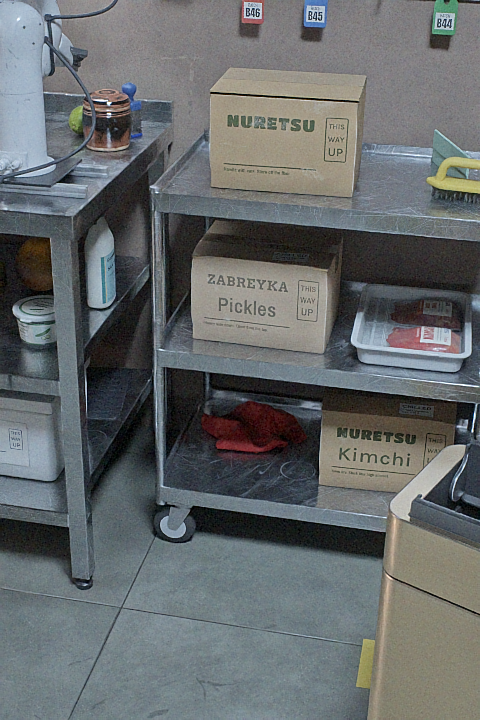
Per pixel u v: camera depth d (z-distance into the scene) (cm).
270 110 209.4
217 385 285.8
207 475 248.0
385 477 241.7
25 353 220.6
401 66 239.0
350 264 262.6
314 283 221.7
